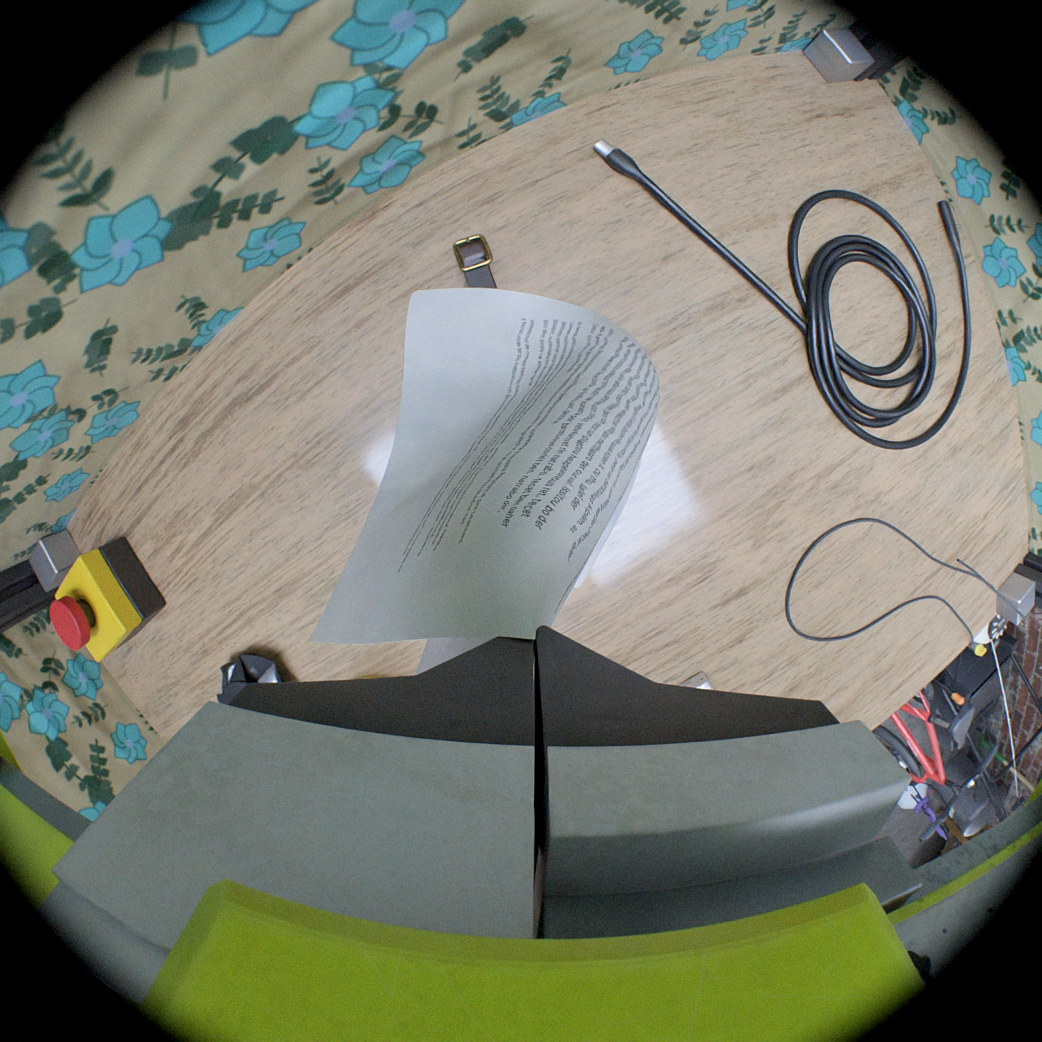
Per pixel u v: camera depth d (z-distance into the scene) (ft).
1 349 0.301
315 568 0.913
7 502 0.545
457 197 0.714
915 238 0.692
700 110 0.642
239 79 0.260
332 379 0.809
